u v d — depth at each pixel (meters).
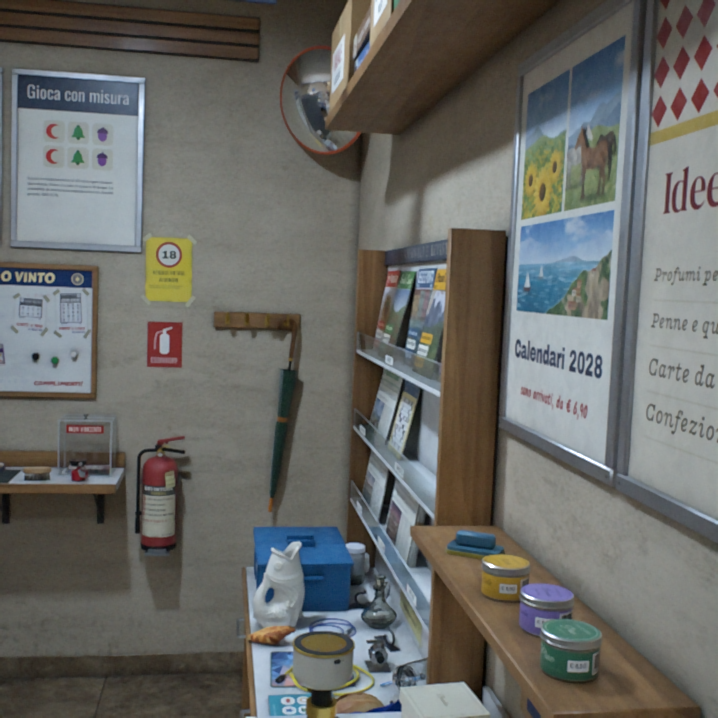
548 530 1.587
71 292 3.793
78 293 3.798
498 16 1.706
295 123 3.768
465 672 1.915
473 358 1.858
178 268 3.865
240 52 3.813
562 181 1.548
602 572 1.360
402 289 2.743
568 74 1.534
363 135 3.893
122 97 3.764
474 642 1.912
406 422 2.548
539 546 1.629
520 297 1.750
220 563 4.005
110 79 3.745
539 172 1.663
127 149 3.785
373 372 3.124
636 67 1.266
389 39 1.895
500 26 1.770
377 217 3.472
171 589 3.981
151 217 3.831
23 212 3.742
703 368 1.078
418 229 2.728
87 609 3.931
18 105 3.703
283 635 2.455
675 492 1.135
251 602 2.790
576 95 1.496
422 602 2.118
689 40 1.133
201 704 3.733
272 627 2.489
